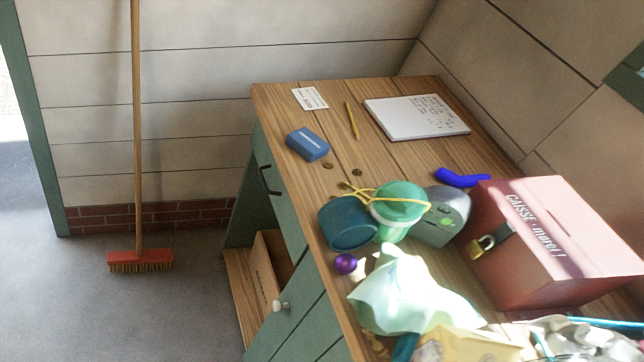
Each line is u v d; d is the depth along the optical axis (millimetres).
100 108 1379
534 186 748
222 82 1331
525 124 936
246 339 1551
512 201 727
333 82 1159
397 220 722
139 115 1290
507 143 982
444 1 1139
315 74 1330
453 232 775
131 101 1366
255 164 1377
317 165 963
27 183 2177
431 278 779
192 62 1265
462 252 806
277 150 1003
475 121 1053
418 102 1080
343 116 1069
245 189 1480
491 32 1005
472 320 699
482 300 751
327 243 830
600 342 647
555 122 872
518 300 697
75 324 1697
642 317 729
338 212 773
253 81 1336
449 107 1066
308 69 1313
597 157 800
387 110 1061
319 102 1101
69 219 1865
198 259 1882
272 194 1057
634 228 749
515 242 695
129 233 1974
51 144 1494
